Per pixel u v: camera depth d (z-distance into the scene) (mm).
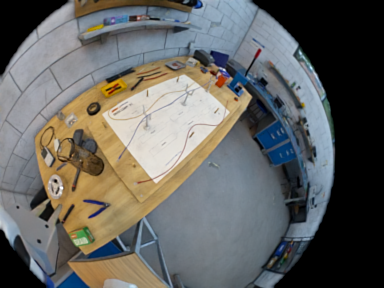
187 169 445
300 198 796
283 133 1023
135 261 275
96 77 515
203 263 943
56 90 358
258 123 1870
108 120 456
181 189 1290
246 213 1245
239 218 1213
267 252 881
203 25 483
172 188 414
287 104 968
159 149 439
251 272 697
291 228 880
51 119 441
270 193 1400
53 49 152
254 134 1785
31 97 230
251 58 1067
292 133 1001
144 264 276
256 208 1281
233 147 1584
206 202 1265
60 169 371
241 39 847
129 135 444
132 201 381
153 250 996
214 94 606
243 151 1593
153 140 448
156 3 186
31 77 154
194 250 1027
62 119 444
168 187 414
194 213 1206
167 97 536
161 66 674
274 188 1448
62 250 463
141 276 245
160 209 1187
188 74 646
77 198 349
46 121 426
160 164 420
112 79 556
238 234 1119
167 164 424
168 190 410
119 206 368
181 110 517
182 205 1227
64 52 221
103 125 445
